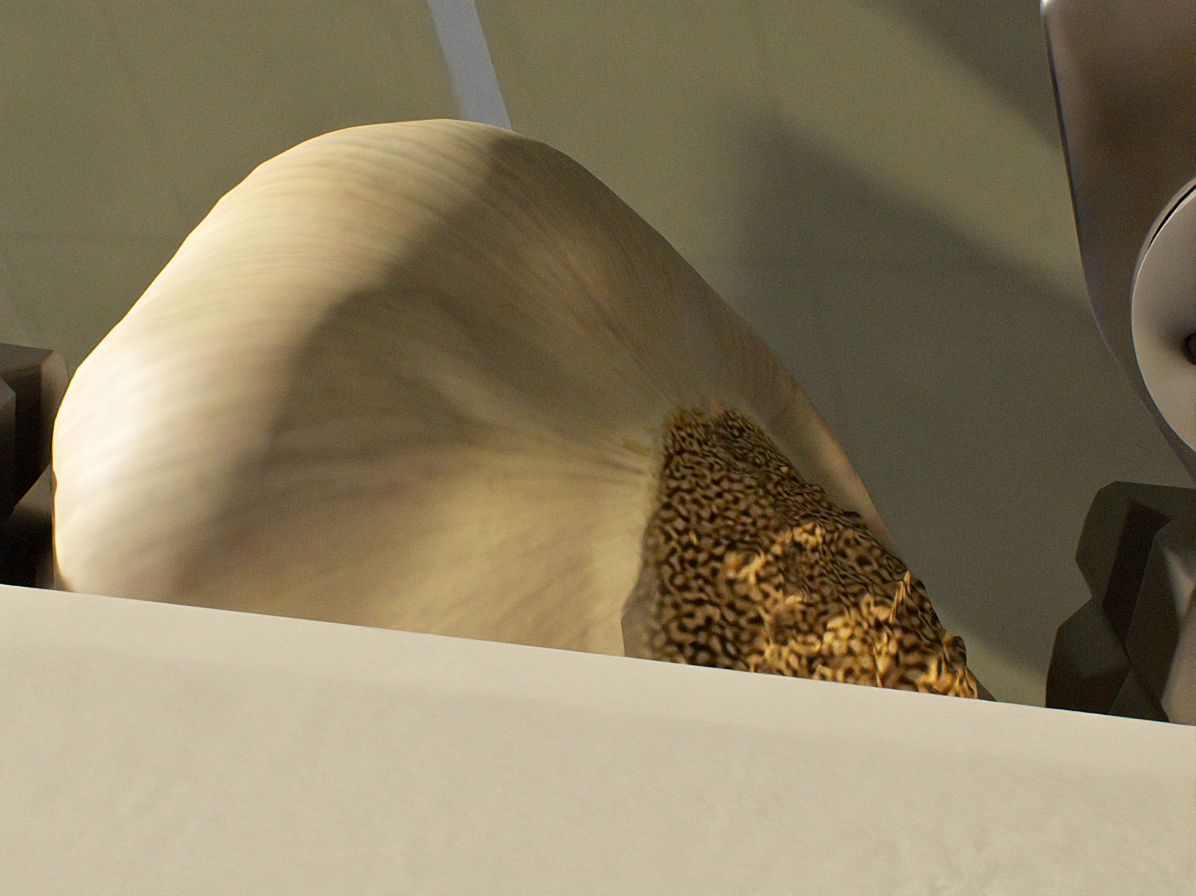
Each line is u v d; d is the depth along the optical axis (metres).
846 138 0.190
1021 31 0.173
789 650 0.092
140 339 0.087
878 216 0.193
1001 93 0.177
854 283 0.199
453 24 0.209
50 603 0.054
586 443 0.092
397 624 0.082
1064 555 0.204
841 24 0.183
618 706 0.051
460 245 0.096
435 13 0.210
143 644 0.051
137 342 0.087
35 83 0.256
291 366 0.083
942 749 0.051
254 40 0.228
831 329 0.204
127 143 0.253
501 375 0.090
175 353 0.085
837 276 0.200
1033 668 0.216
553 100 0.208
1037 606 0.210
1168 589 0.093
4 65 0.258
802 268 0.202
